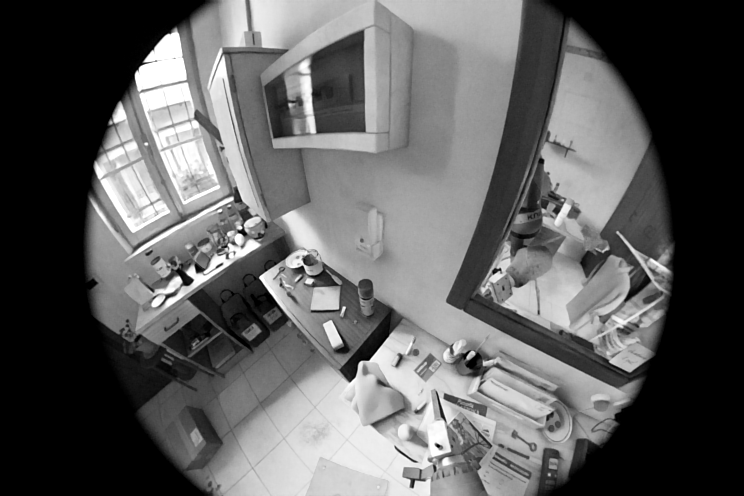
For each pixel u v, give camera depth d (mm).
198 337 758
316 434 769
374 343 652
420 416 374
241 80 278
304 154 517
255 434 698
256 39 267
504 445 275
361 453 701
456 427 335
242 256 861
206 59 463
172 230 686
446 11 133
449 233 347
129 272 506
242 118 330
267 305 1164
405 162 326
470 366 466
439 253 389
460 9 123
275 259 1457
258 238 955
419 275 469
